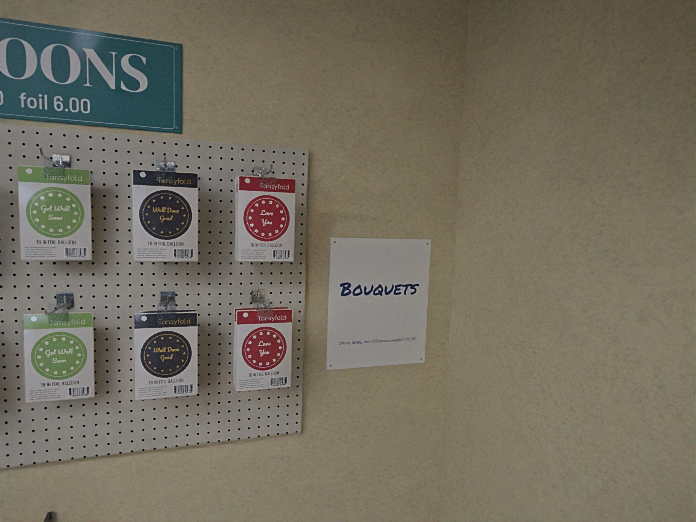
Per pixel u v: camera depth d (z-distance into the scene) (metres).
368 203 1.269
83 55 1.014
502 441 1.165
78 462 1.102
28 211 0.945
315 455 1.298
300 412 1.249
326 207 1.232
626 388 0.841
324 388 1.285
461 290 1.336
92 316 1.004
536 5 1.054
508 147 1.144
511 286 1.134
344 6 1.190
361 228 1.270
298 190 1.183
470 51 1.295
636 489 0.822
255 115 1.148
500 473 1.173
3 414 1.024
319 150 1.209
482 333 1.243
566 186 0.972
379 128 1.256
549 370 1.017
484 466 1.235
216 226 1.127
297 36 1.161
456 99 1.321
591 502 0.912
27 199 0.942
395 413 1.366
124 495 1.144
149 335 1.003
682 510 0.747
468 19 1.304
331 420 1.302
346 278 1.267
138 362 1.001
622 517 0.848
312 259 1.235
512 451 1.130
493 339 1.199
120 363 1.090
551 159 1.011
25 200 0.941
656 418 0.788
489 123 1.215
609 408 0.874
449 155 1.333
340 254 1.254
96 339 1.068
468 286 1.303
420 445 1.406
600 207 0.893
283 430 1.238
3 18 0.961
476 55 1.268
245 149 1.130
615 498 0.862
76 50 1.009
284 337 1.100
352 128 1.232
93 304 1.058
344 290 1.269
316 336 1.261
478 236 1.260
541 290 1.039
